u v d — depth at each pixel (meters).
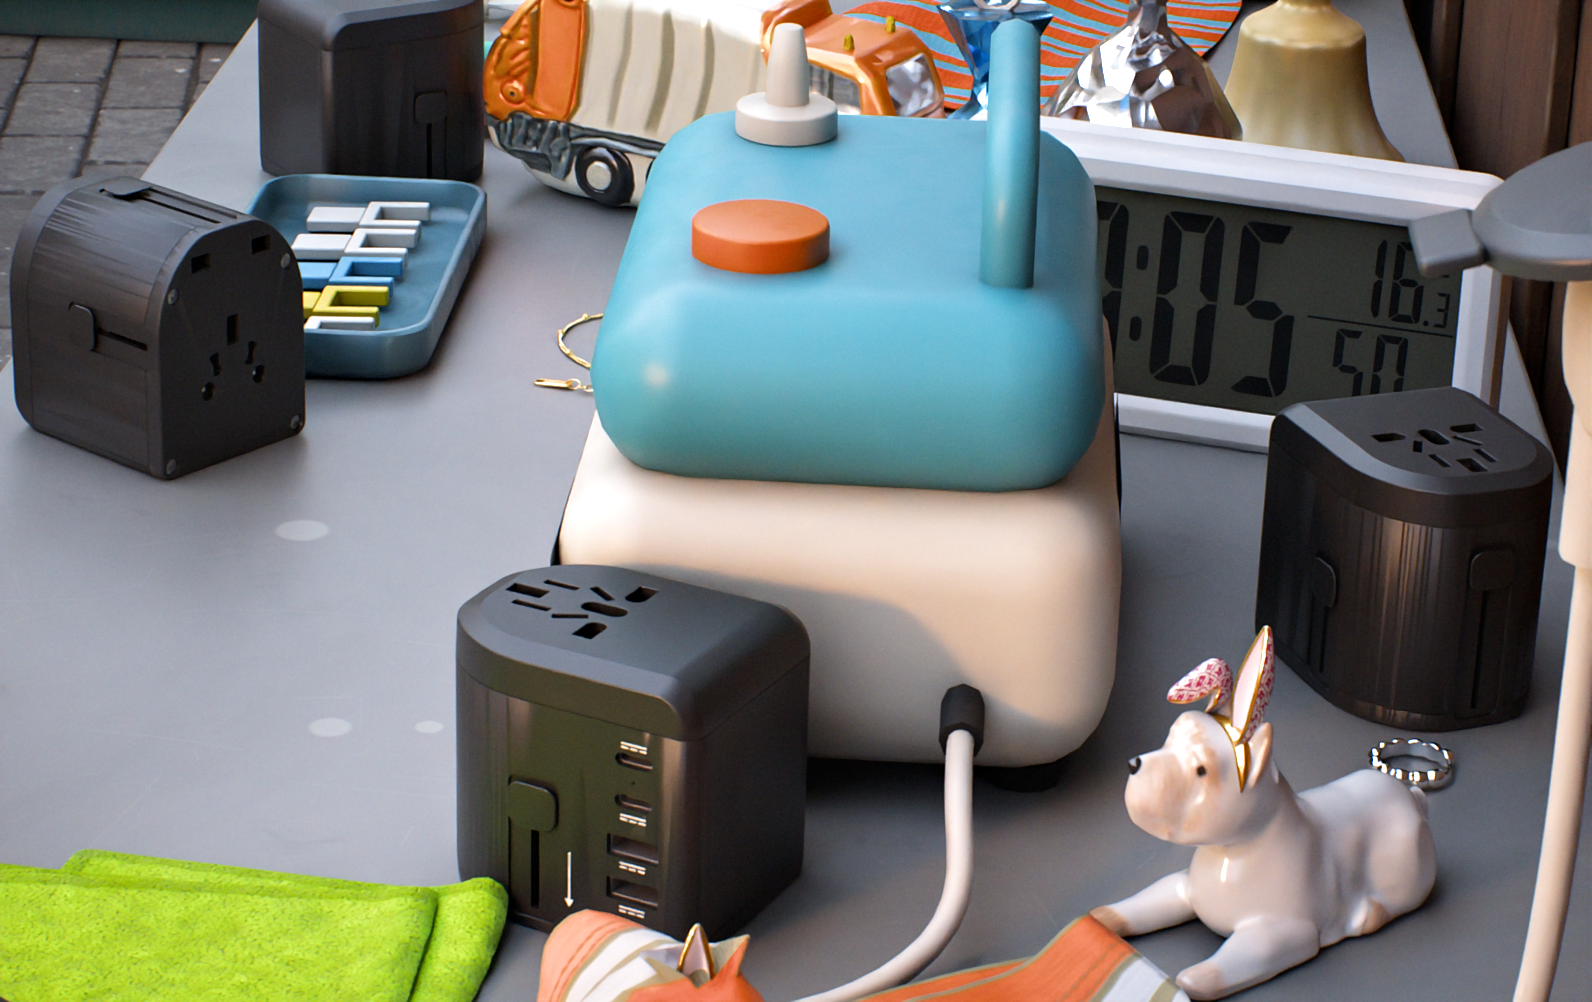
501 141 1.296
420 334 1.130
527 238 1.258
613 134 1.273
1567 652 0.639
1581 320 0.609
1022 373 0.854
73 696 0.926
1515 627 0.934
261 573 0.999
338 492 1.052
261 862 0.851
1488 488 0.917
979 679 0.871
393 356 1.127
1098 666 0.879
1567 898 0.652
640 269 0.888
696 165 0.951
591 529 0.869
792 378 0.854
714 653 0.809
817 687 0.873
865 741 0.881
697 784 0.798
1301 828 0.826
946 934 0.810
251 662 0.948
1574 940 0.842
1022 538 0.863
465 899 0.823
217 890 0.823
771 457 0.861
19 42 4.320
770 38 1.237
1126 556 1.032
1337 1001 0.813
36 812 0.869
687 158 0.960
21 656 0.946
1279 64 1.326
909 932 0.834
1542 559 0.937
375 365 1.127
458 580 1.000
